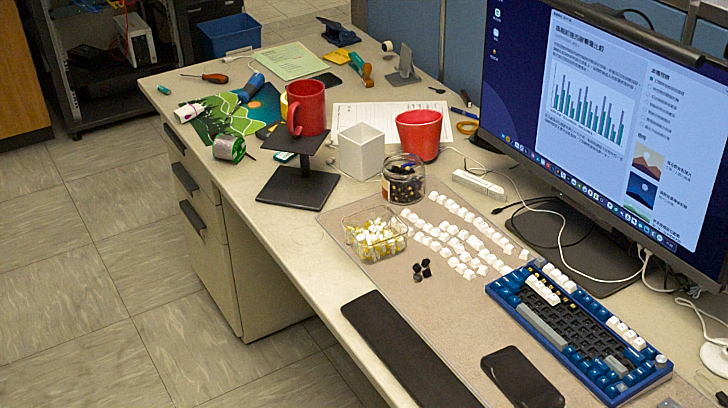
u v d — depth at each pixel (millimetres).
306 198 1672
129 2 3215
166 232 2821
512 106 1538
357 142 1775
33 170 3185
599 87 1317
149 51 3399
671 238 1290
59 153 3289
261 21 4396
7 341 2393
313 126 1640
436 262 1500
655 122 1237
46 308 2510
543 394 1206
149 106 3451
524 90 1490
